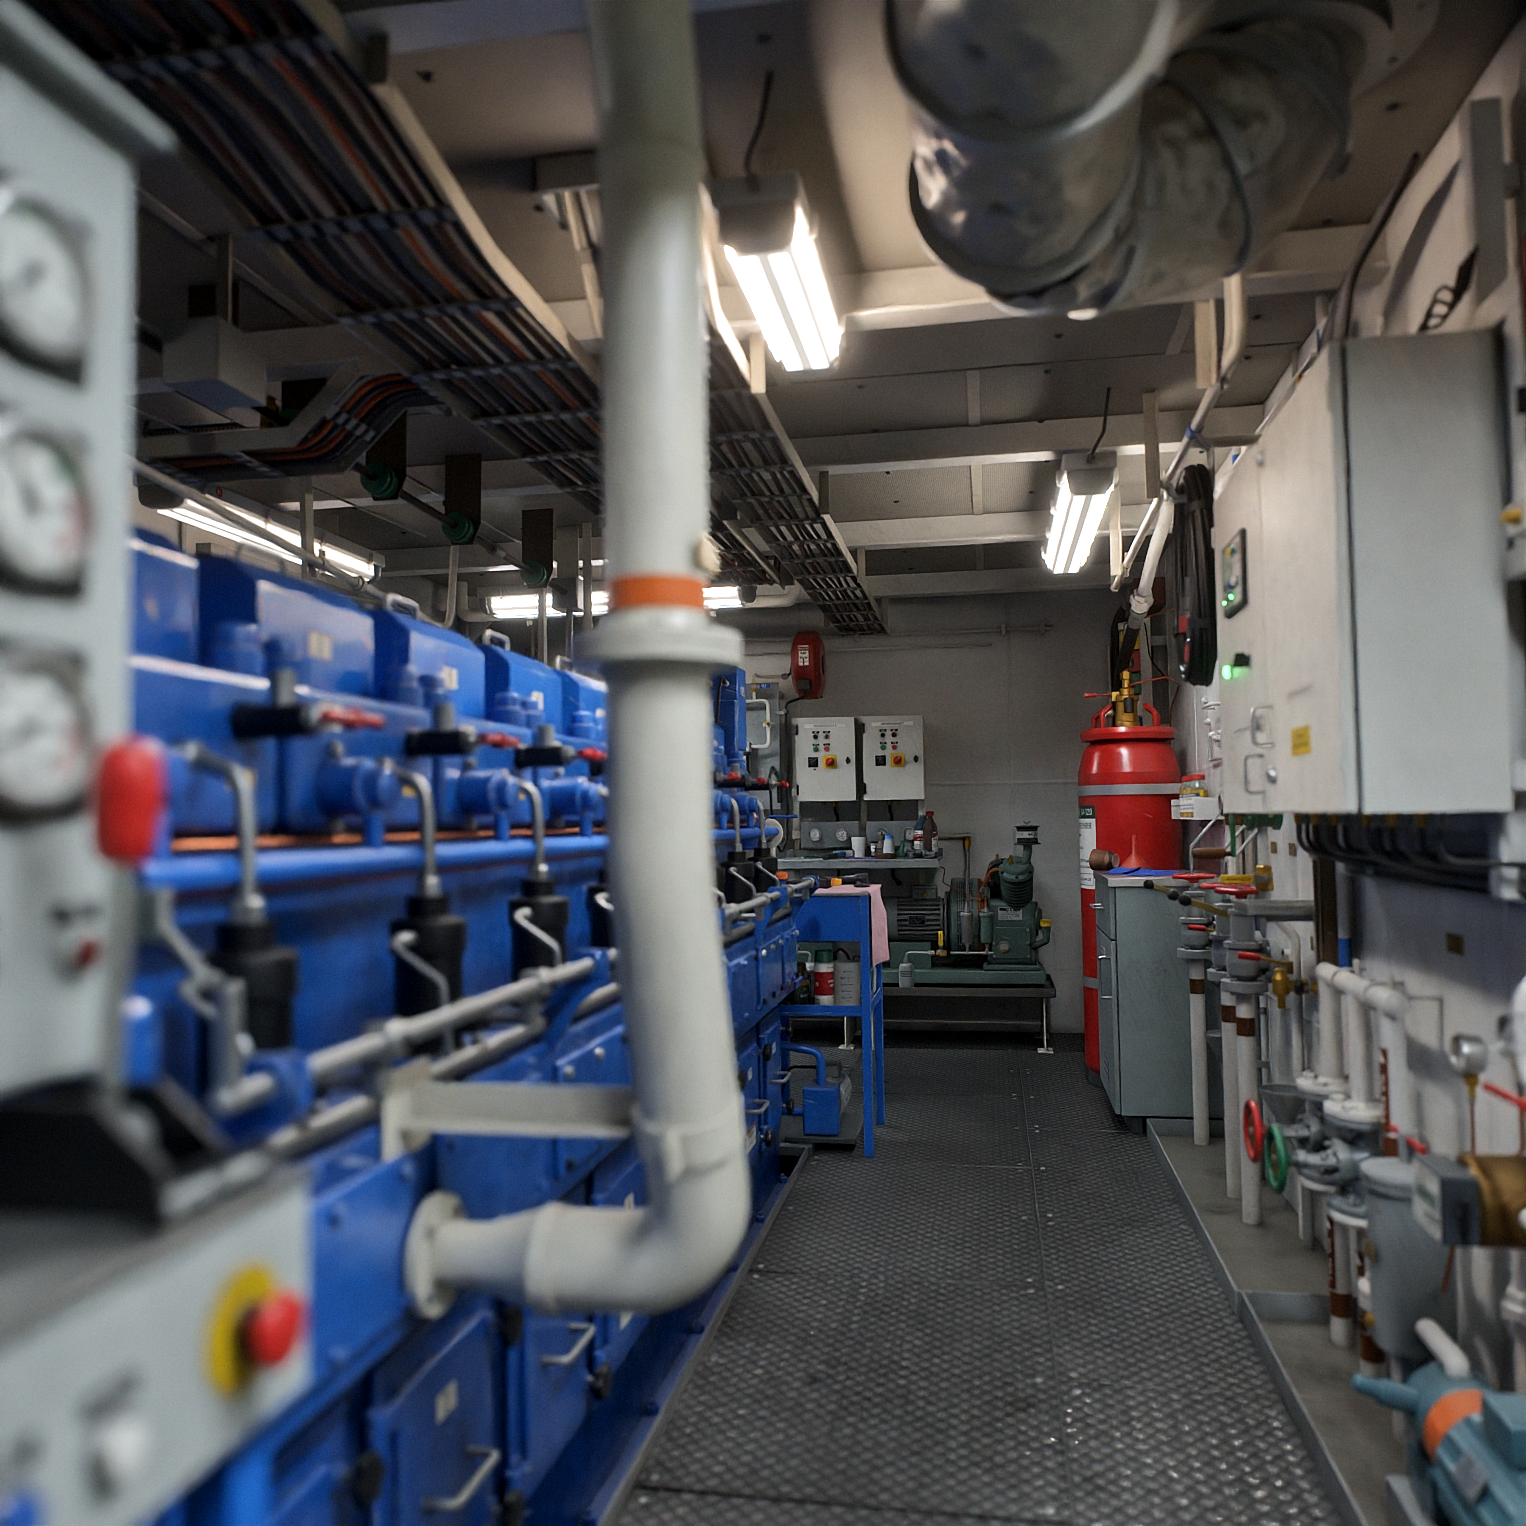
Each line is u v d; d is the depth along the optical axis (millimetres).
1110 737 4919
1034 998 6213
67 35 1570
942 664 6366
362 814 1437
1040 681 6271
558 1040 1712
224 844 1233
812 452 3755
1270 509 2195
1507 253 1819
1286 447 2070
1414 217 2272
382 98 1692
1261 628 2290
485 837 1986
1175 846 4891
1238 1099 3488
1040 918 5882
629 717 1144
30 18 1536
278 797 1380
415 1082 1303
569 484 3432
